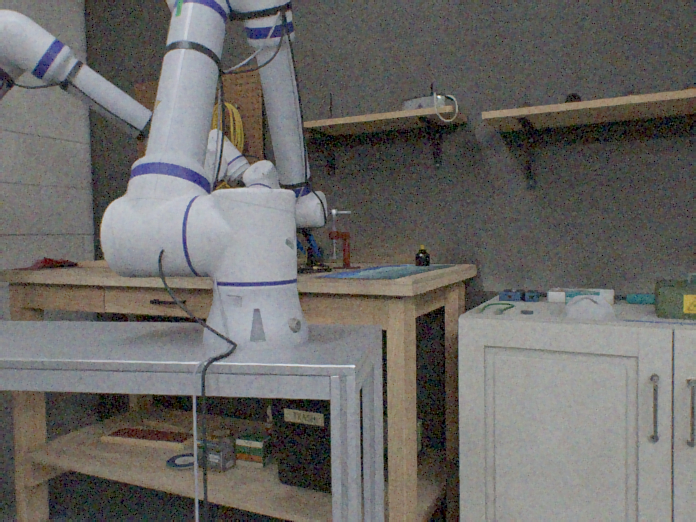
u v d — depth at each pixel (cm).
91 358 95.8
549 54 176.4
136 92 245.6
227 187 227.7
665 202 165.1
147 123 159.7
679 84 162.3
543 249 179.9
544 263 180.0
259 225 101.8
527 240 181.8
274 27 128.8
